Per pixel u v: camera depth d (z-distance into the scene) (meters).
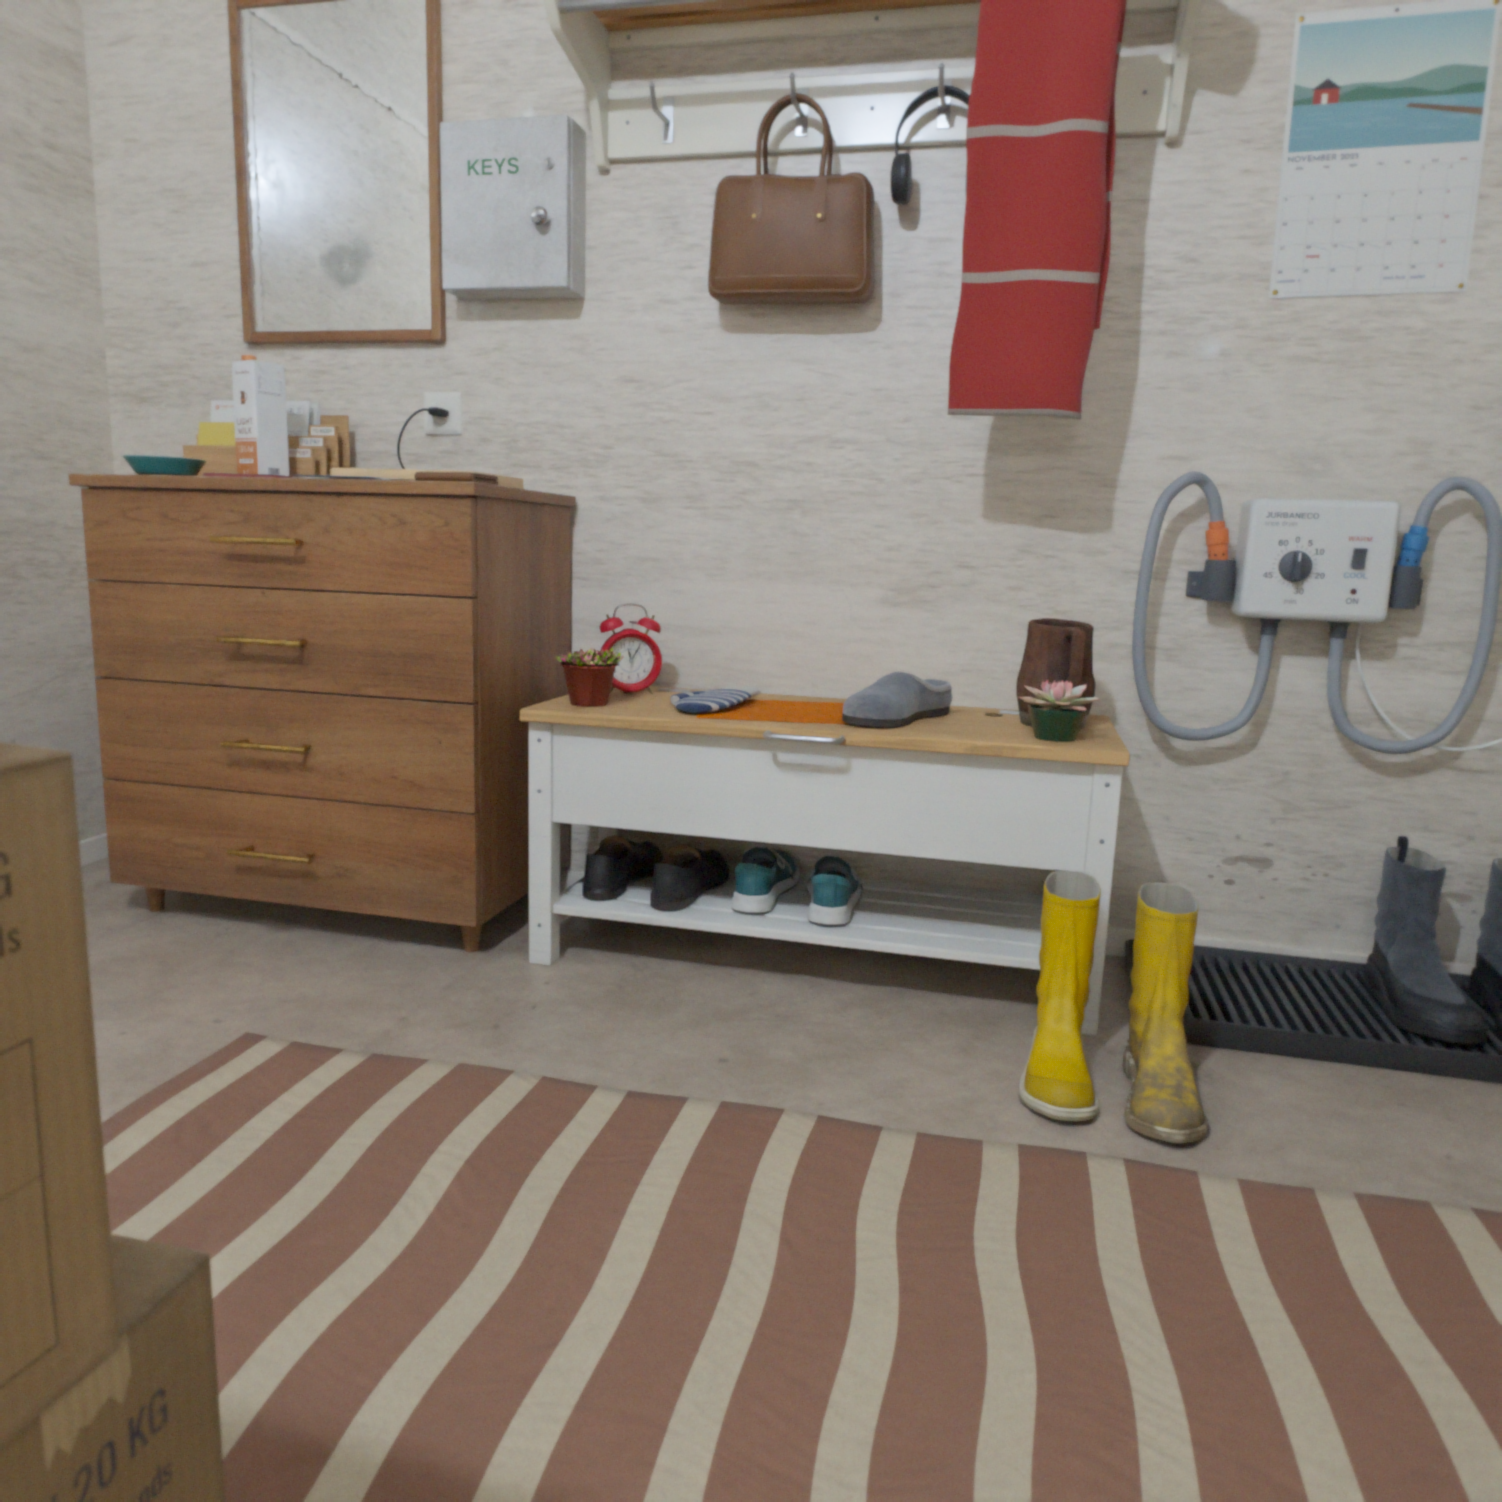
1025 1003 1.856
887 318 2.007
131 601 1.981
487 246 2.068
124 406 2.415
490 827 1.950
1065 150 1.641
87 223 2.332
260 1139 1.347
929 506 2.045
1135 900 2.078
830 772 1.773
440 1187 1.263
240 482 1.875
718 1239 1.185
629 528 2.189
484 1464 0.885
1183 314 1.891
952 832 1.742
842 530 2.091
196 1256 0.553
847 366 2.038
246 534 1.902
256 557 1.905
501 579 1.919
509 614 1.960
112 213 2.342
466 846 1.904
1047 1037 1.550
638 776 1.853
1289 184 1.819
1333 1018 1.772
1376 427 1.851
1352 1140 1.447
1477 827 1.918
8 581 2.212
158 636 1.980
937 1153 1.362
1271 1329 1.075
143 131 2.293
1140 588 1.895
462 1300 1.077
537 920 1.938
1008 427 1.989
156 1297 0.523
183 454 2.192
